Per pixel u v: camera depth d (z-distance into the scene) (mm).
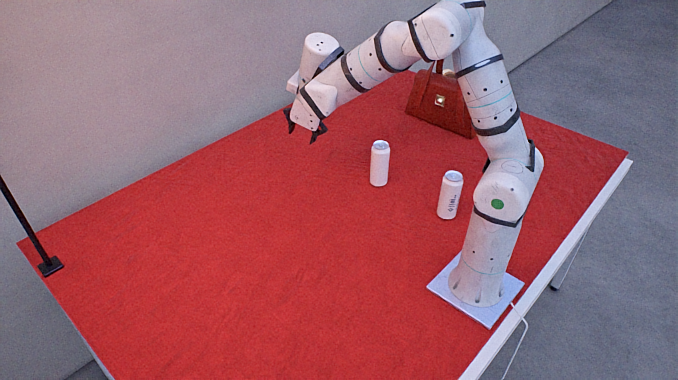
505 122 1026
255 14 1922
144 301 1303
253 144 1903
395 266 1398
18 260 1634
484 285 1231
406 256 1429
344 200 1632
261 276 1372
